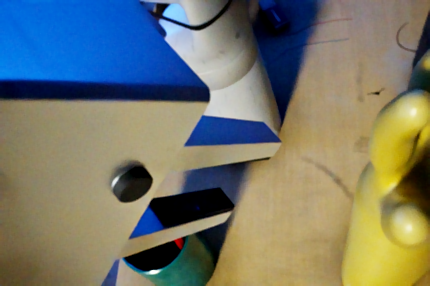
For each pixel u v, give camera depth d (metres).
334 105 0.617
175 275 0.489
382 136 0.245
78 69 0.057
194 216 0.157
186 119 0.070
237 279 0.543
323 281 0.515
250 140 0.144
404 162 0.272
